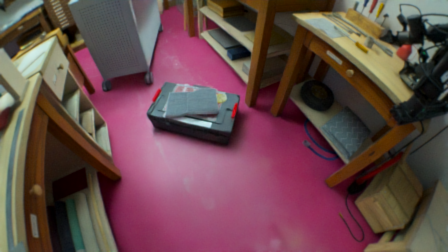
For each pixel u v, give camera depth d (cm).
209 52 186.8
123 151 118.8
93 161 81.3
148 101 145.9
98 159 83.3
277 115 139.0
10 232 15.6
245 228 94.2
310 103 114.4
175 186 107.4
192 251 85.3
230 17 156.5
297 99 122.4
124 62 137.6
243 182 110.7
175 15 248.1
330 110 118.1
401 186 76.5
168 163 116.0
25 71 44.6
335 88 134.2
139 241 85.5
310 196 104.9
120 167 111.7
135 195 101.8
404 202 68.9
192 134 124.8
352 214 95.6
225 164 117.3
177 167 114.8
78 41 197.6
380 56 63.5
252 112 142.2
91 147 80.2
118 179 106.7
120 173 108.8
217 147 124.2
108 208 94.6
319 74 130.0
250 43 129.0
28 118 33.6
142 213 95.7
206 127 114.2
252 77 121.1
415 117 37.7
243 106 145.3
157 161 116.3
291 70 102.4
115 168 103.6
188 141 126.0
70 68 106.3
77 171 83.2
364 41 70.1
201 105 115.7
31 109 35.9
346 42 65.9
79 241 57.9
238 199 104.4
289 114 142.4
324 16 81.7
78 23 96.2
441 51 28.8
